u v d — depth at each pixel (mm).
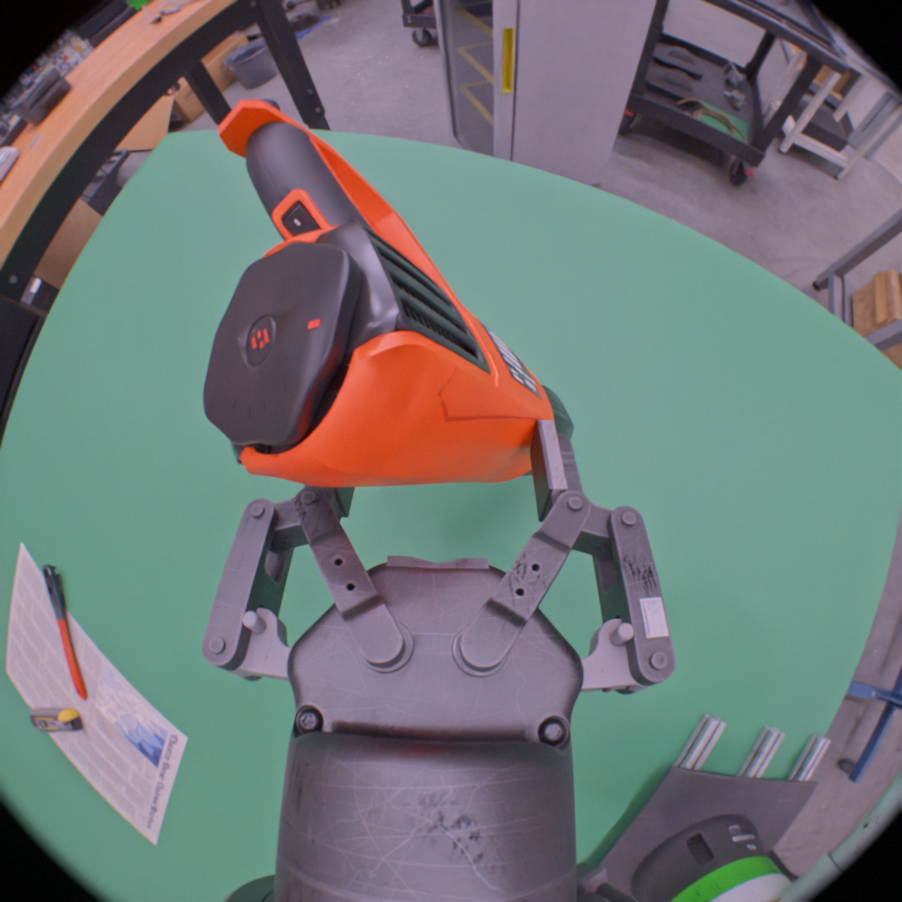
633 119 1216
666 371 340
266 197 129
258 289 86
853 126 1181
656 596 104
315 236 86
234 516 351
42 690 338
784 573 302
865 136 1115
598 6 529
